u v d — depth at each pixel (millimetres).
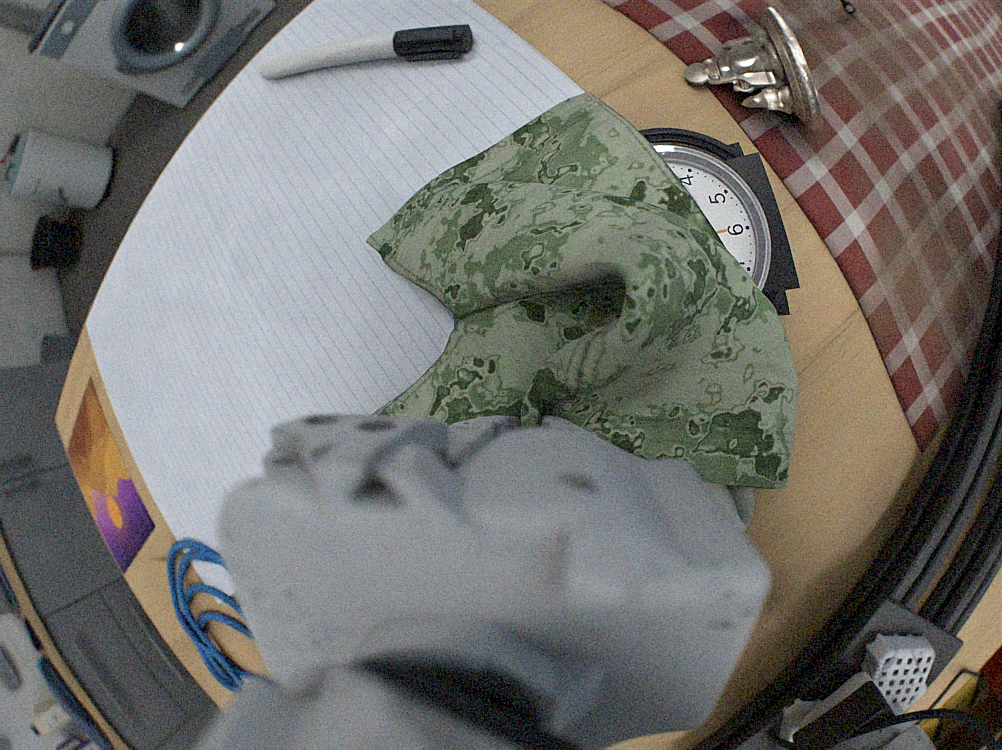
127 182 1352
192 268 232
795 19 138
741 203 135
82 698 496
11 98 609
